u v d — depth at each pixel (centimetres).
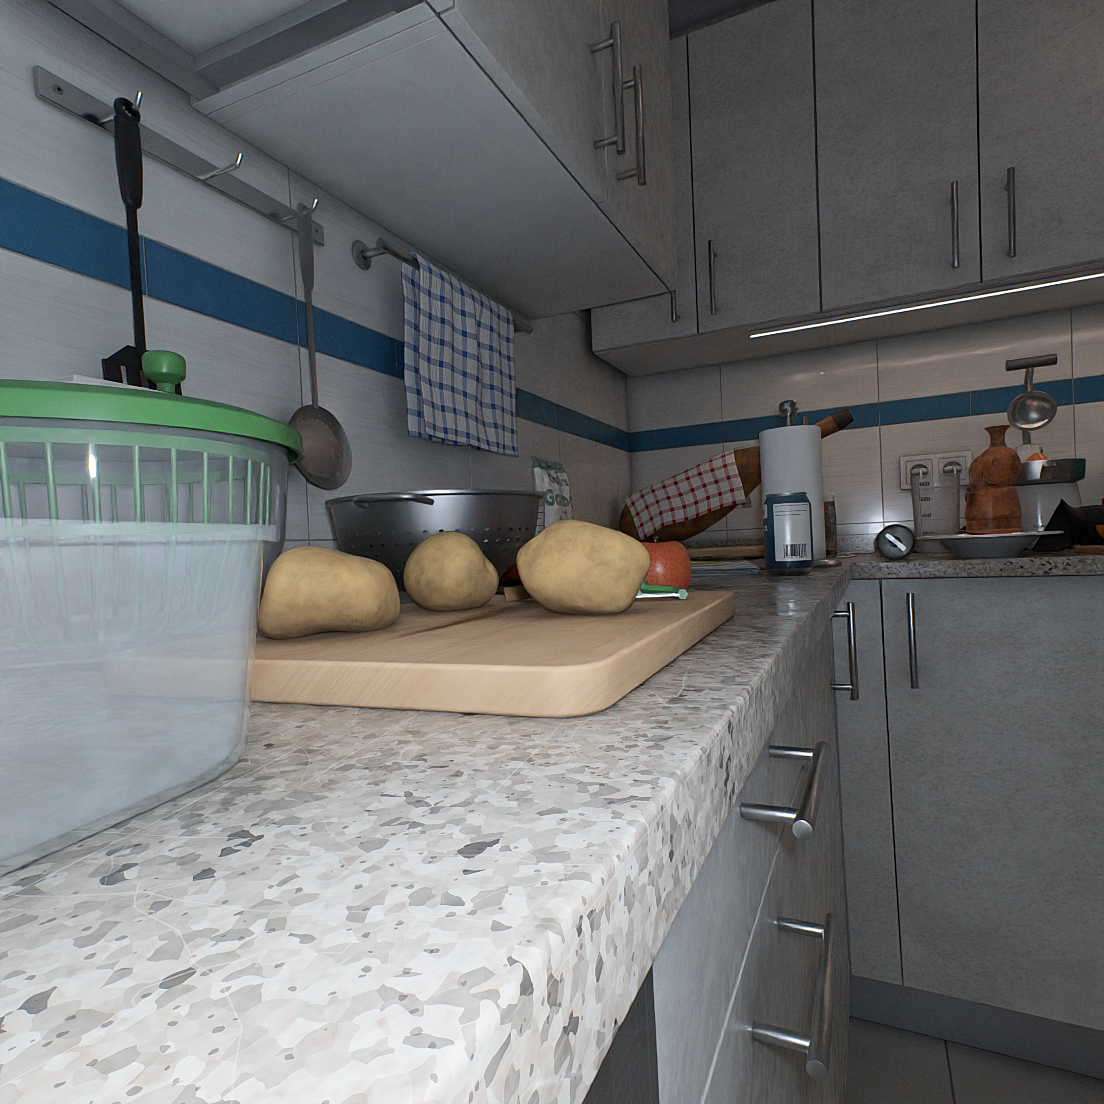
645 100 119.9
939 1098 119.4
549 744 19.5
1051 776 118.3
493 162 89.2
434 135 83.0
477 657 25.0
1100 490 161.7
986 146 141.4
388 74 72.4
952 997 131.7
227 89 74.0
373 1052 7.9
